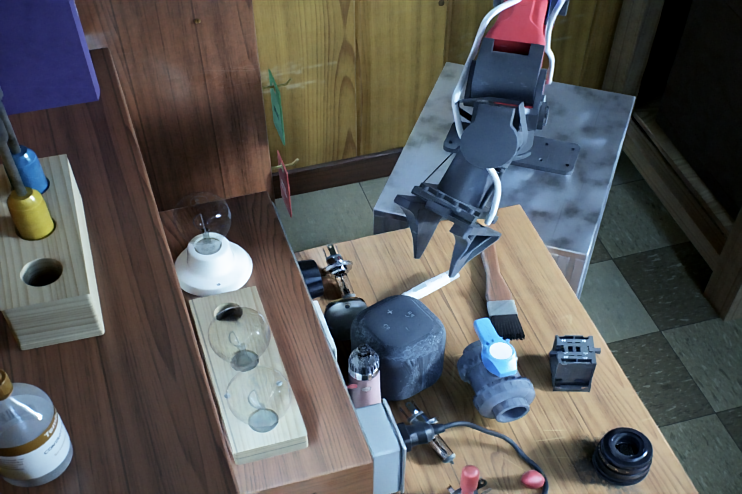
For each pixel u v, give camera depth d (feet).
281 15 7.174
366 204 8.523
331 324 4.384
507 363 4.078
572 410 4.318
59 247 2.810
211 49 3.940
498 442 4.218
